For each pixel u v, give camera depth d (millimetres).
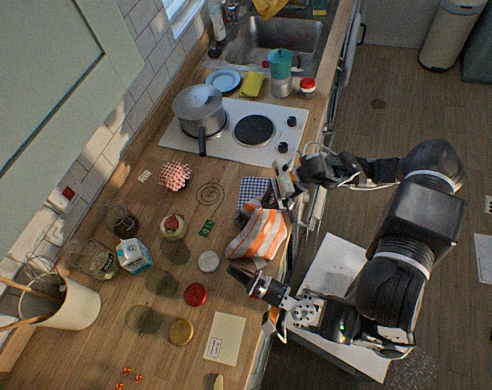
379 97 2367
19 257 746
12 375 764
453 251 1704
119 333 791
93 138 891
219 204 960
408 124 2201
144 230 940
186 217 949
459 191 1889
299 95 1172
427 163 600
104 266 807
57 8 382
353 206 1912
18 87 358
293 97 1170
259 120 1103
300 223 1100
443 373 1419
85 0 408
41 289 758
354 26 1757
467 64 2269
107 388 729
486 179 1911
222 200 965
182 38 1214
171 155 1084
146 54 1031
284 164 693
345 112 2322
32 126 385
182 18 1228
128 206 992
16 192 376
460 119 2176
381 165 754
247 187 979
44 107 395
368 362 1073
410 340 590
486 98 2253
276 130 1082
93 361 763
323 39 1334
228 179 1005
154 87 1113
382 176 751
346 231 1833
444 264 1673
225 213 942
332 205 1931
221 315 788
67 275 887
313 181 717
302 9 1485
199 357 743
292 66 1518
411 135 2148
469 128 2128
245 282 681
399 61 2557
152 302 824
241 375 714
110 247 922
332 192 1979
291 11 1482
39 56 374
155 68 1094
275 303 668
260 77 1211
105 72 470
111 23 459
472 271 1639
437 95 2317
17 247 735
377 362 1070
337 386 1438
